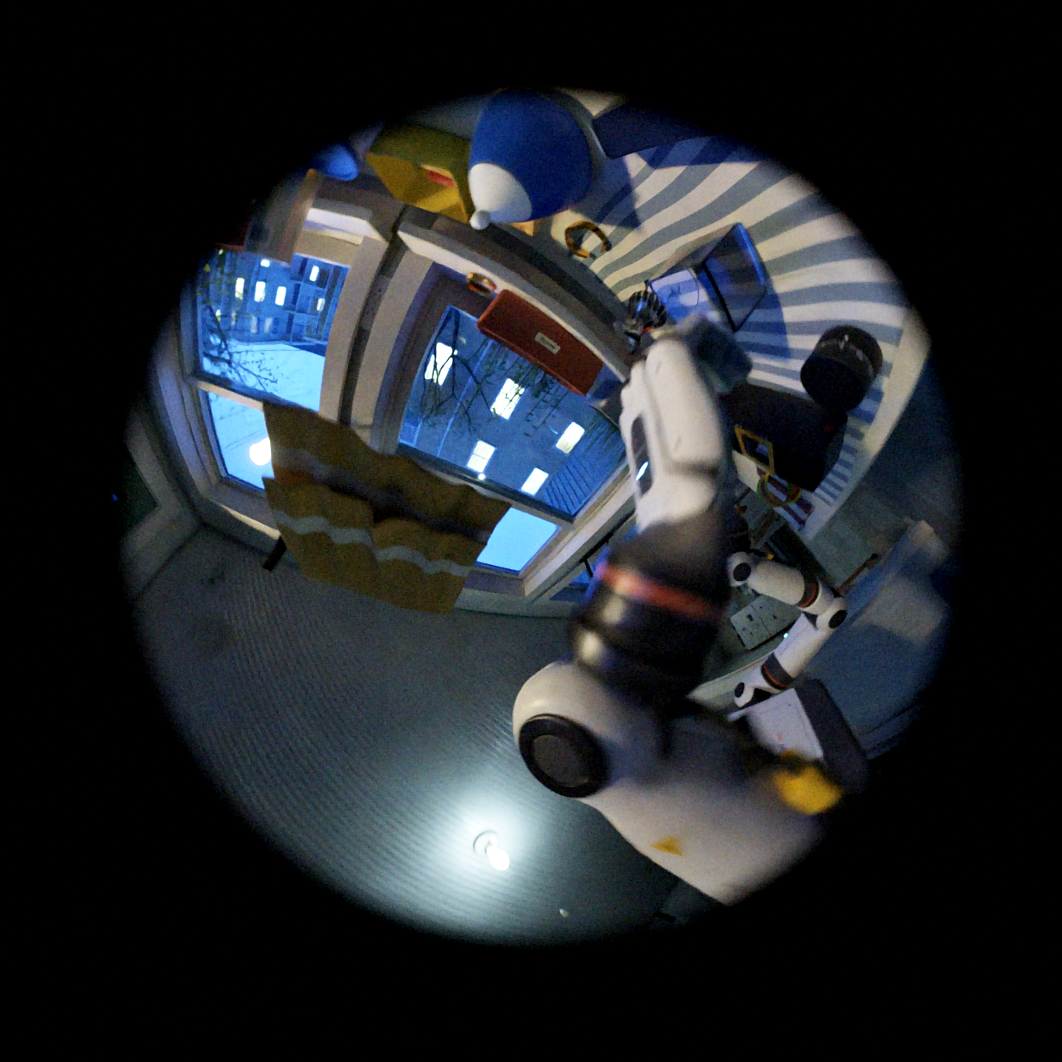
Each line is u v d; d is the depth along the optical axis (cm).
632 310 17.7
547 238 14.6
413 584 26.9
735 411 19.7
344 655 49.6
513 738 62.7
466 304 27.3
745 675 65.4
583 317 28.5
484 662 87.2
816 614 16.0
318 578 22.2
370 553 22.7
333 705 33.9
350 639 55.6
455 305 26.9
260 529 36.3
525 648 106.8
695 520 5.2
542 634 121.2
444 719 56.0
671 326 21.2
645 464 8.2
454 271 19.0
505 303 21.9
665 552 5.4
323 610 54.2
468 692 71.1
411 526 20.7
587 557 85.7
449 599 31.4
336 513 16.7
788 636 22.6
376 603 74.5
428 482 18.5
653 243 8.8
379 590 28.0
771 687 21.0
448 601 31.8
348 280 12.5
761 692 23.7
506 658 95.6
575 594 127.7
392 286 16.8
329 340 18.4
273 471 11.6
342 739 27.4
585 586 135.0
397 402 37.9
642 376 7.0
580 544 80.2
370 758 28.5
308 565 19.5
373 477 16.8
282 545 20.1
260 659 23.1
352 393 28.3
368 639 61.1
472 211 8.8
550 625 130.6
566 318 24.1
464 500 22.2
